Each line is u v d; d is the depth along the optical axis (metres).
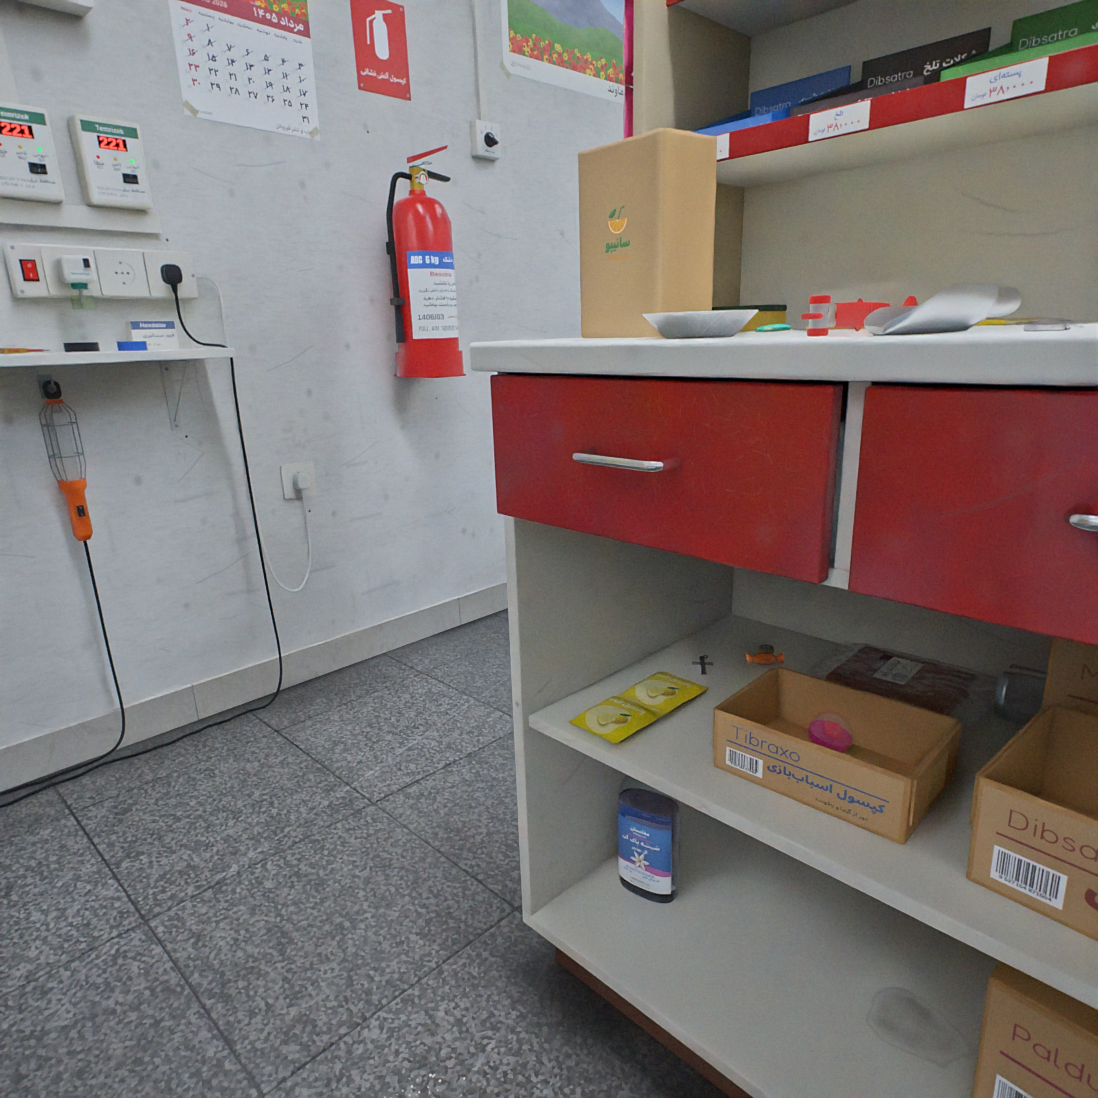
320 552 1.958
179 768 1.602
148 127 1.530
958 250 0.930
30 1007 1.048
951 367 0.494
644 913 1.036
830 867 0.690
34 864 1.328
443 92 1.978
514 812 1.419
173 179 1.576
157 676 1.727
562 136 2.283
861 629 1.116
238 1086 0.926
